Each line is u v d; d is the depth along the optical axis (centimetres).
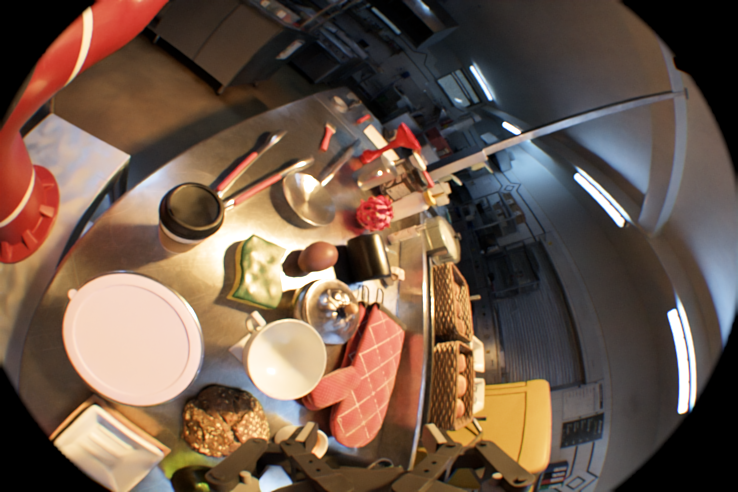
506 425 60.0
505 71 255.7
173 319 13.4
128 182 70.2
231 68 106.3
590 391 117.0
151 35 62.1
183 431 11.7
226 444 12.4
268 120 43.3
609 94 77.9
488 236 328.6
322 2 297.4
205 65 100.2
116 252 15.2
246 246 27.4
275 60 129.5
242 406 17.1
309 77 289.8
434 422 39.1
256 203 34.2
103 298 9.1
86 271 11.5
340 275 44.4
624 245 169.3
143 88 73.4
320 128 61.5
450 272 71.1
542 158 375.0
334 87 364.0
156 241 19.7
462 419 47.4
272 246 30.8
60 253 13.6
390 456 27.3
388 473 5.4
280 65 147.9
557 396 145.5
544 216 330.0
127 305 10.6
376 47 431.6
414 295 56.7
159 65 80.6
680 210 49.6
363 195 66.2
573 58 84.9
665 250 76.3
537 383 77.4
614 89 66.2
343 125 77.1
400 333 45.8
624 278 167.8
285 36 94.7
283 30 84.0
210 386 17.8
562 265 241.0
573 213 287.8
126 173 30.2
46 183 10.2
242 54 97.1
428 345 55.7
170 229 14.4
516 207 340.5
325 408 27.8
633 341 111.8
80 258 11.1
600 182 170.4
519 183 419.0
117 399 6.0
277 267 30.2
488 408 78.6
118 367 7.7
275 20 74.0
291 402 24.4
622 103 38.4
